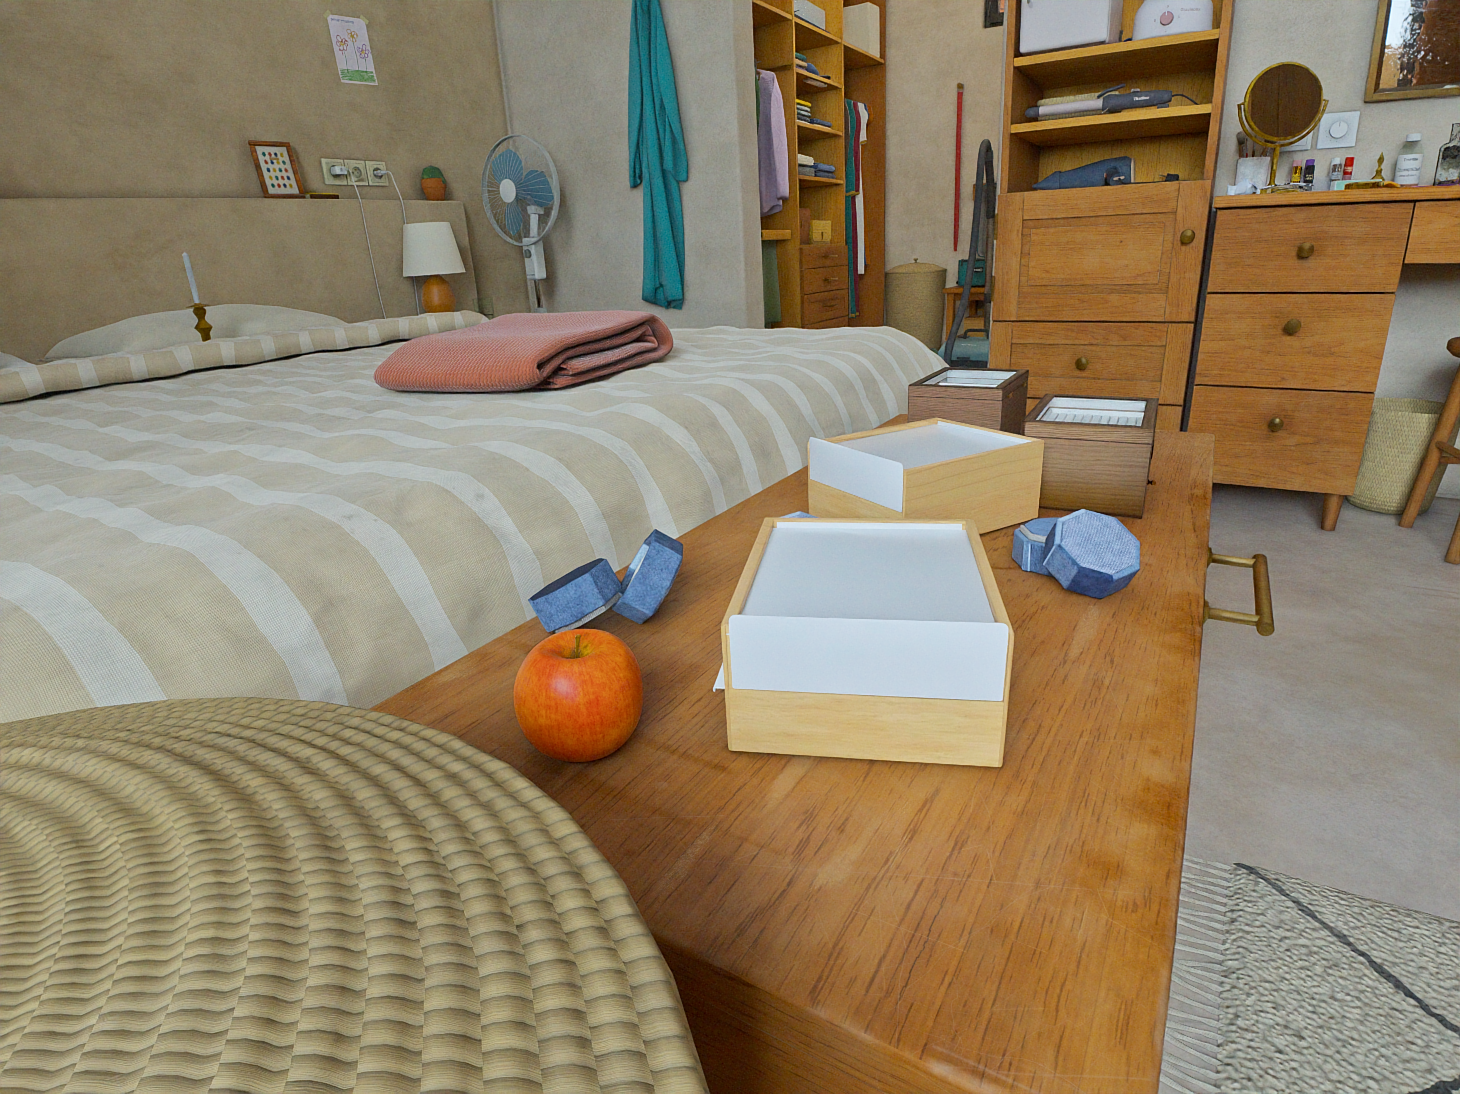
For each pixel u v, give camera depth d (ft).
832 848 1.026
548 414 2.616
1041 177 7.282
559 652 1.235
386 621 1.581
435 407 3.046
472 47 9.808
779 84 13.294
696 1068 0.479
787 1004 0.823
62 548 1.550
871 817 1.078
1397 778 3.173
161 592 1.365
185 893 0.485
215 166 7.495
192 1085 0.370
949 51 15.600
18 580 1.364
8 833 0.534
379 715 0.882
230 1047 0.390
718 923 0.919
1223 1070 2.086
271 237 7.704
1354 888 2.654
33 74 6.161
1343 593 4.839
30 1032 0.379
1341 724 3.558
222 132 7.497
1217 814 3.066
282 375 4.446
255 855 0.529
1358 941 2.411
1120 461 2.113
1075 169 6.791
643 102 9.073
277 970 0.443
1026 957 0.845
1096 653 1.463
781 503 2.458
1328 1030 2.150
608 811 1.122
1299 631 4.419
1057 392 6.593
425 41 9.230
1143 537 2.008
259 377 4.351
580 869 0.638
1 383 4.014
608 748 1.203
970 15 15.178
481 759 0.792
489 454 2.126
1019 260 6.414
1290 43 6.010
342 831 0.590
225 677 1.325
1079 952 0.846
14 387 4.065
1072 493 2.205
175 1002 0.407
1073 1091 0.702
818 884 0.968
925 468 1.914
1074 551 1.656
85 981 0.416
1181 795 1.076
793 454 2.973
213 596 1.394
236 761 0.663
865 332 4.388
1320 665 4.058
